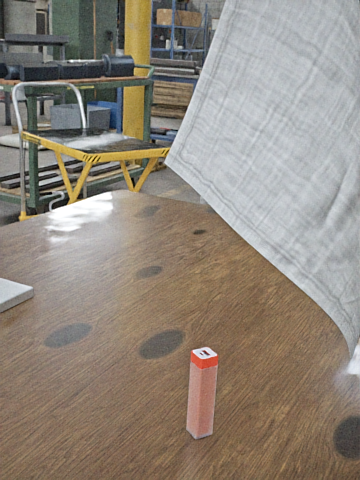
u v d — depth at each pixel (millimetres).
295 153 324
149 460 626
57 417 688
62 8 8433
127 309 966
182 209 1540
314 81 320
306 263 327
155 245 1266
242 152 339
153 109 9206
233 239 1330
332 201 327
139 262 1167
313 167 323
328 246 329
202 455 638
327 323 954
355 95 325
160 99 9162
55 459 620
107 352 833
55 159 5776
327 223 327
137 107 5369
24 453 627
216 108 352
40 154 5969
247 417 706
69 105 6903
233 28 336
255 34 331
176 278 1100
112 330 895
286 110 325
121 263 1157
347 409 732
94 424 679
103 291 1028
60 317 927
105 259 1173
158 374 786
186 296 1026
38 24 12075
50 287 1033
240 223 334
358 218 337
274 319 958
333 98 321
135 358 821
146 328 907
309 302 1028
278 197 326
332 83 320
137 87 5315
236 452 645
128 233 1333
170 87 9033
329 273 332
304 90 321
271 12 324
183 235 1339
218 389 759
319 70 320
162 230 1366
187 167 368
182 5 16279
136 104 5361
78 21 8366
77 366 794
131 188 3223
